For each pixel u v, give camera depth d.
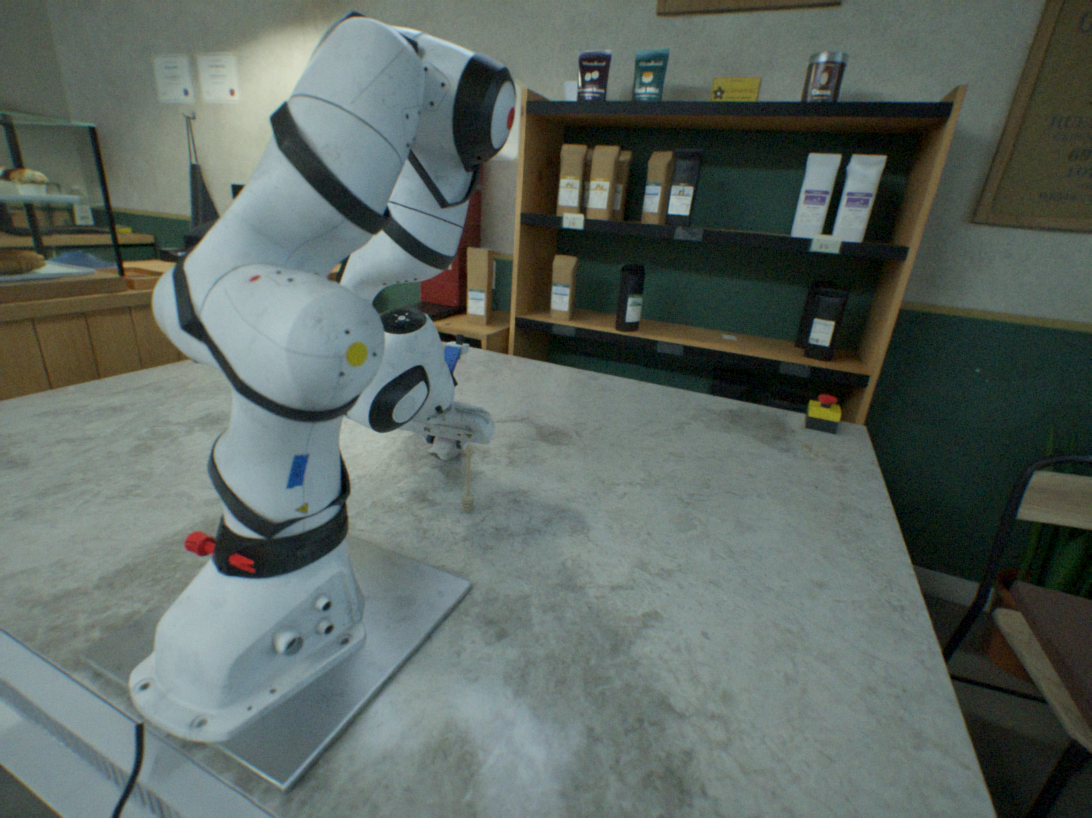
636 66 1.651
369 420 0.718
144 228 3.165
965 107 1.536
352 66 0.455
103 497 0.800
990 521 1.822
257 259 0.469
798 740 0.509
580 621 0.634
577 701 0.531
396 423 0.740
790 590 0.717
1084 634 0.748
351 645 0.551
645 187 1.943
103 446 0.947
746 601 0.689
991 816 0.455
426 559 0.720
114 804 0.907
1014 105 1.475
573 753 0.480
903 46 1.551
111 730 0.471
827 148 1.687
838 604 0.697
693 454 1.104
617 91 1.897
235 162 2.723
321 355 0.398
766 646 0.619
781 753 0.495
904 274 1.425
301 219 0.461
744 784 0.465
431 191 0.638
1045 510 1.174
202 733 0.452
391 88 0.471
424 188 0.646
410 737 0.483
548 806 0.436
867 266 1.738
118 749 0.456
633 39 1.828
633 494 0.929
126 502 0.792
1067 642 0.730
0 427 0.986
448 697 0.524
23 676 0.514
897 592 0.730
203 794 0.428
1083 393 1.619
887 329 1.478
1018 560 1.823
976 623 1.838
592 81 1.676
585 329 1.838
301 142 0.431
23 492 0.796
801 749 0.500
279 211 0.456
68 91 3.078
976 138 1.546
